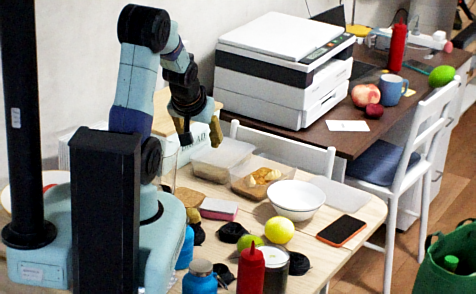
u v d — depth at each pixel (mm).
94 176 1230
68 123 2275
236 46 2657
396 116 2816
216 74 2722
